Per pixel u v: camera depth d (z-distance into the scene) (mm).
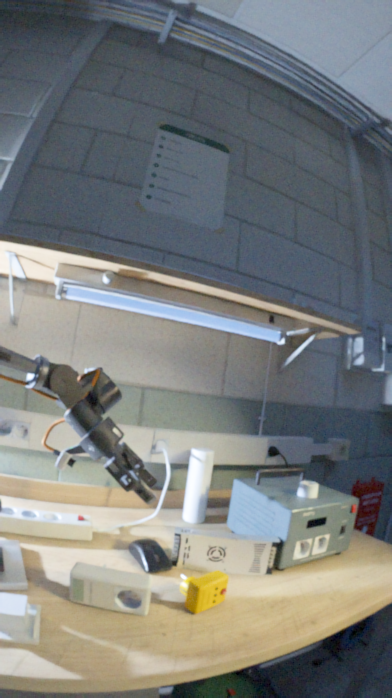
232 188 1052
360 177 1322
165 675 247
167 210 946
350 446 1169
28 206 787
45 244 562
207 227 994
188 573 508
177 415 909
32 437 704
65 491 753
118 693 248
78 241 838
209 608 399
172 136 978
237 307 781
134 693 255
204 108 1047
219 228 1011
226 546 528
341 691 704
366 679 431
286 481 762
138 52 962
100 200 870
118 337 863
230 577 504
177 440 843
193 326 950
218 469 943
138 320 888
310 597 429
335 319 828
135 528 684
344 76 1066
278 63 1021
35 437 707
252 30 928
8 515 522
